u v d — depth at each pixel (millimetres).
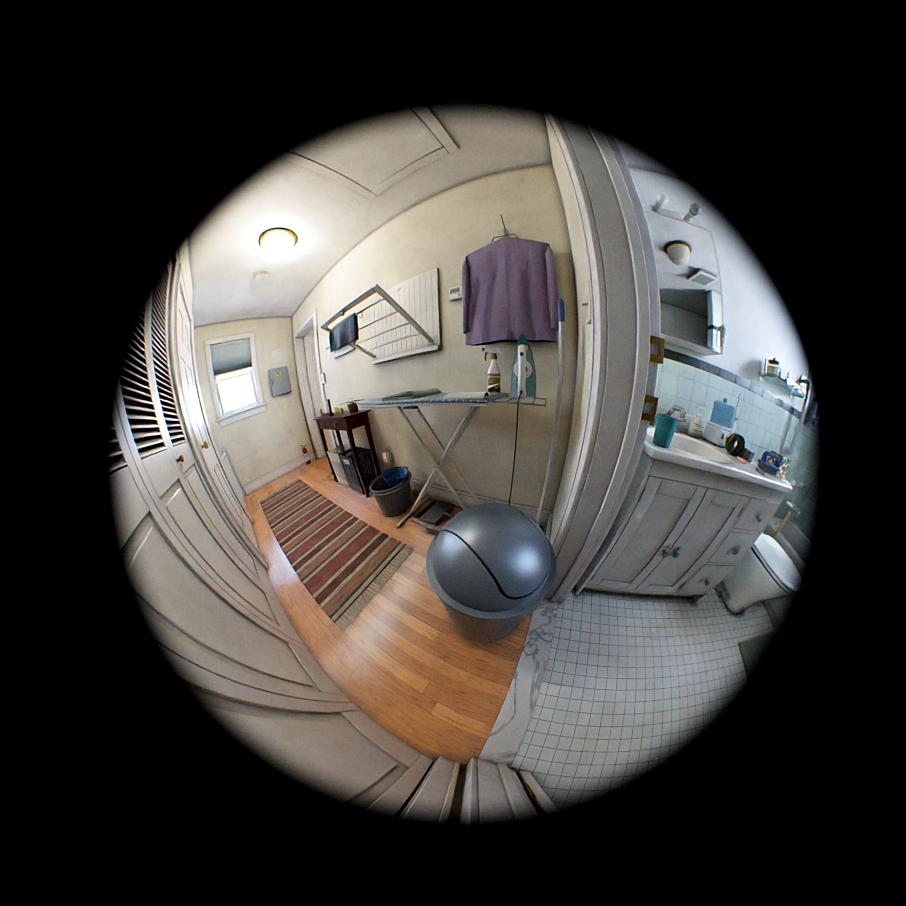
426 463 1474
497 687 399
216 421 1025
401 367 1195
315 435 2437
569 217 309
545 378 853
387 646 545
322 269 948
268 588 561
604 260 193
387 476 1460
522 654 511
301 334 1685
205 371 724
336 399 1714
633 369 283
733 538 232
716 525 286
